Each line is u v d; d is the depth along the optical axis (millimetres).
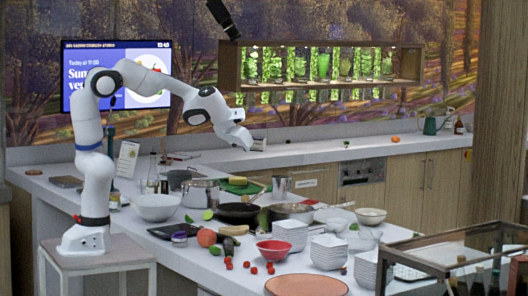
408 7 6790
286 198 4351
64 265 2998
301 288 2922
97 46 4861
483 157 4585
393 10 6688
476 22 7353
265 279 3035
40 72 4947
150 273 3149
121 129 5346
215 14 3051
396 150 6340
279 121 6136
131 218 3834
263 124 6049
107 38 5187
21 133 4930
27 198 4637
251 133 5989
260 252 3233
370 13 6537
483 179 4596
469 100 7447
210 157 5491
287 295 2845
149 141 5483
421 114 6866
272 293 2813
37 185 4495
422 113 7081
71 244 3127
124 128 5359
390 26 6693
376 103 6723
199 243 3403
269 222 3850
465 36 7286
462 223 7003
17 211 4790
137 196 3890
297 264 3231
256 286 2953
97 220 3154
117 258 3115
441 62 7138
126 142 4734
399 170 6415
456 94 7323
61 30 4989
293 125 6223
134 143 4693
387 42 6384
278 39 6017
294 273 3040
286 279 2998
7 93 4838
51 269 4639
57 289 4680
